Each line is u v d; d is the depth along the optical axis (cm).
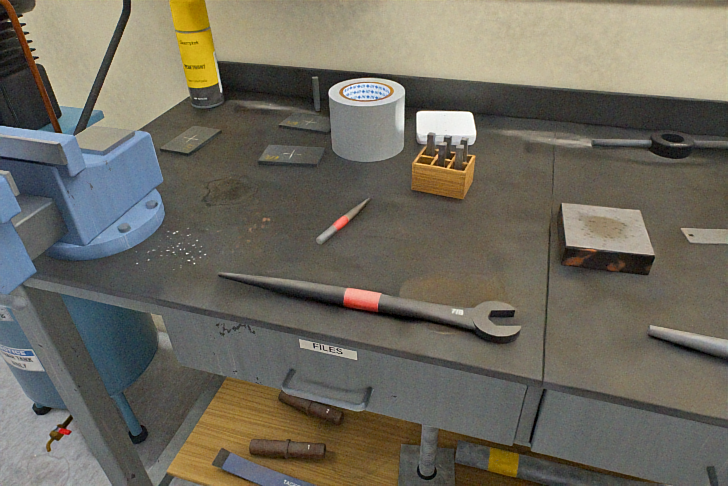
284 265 66.4
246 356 67.1
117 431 100.2
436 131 91.9
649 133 93.8
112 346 131.3
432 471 114.7
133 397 158.9
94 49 121.9
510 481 114.7
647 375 51.4
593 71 93.4
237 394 134.9
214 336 66.6
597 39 90.3
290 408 131.1
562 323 57.2
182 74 118.8
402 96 85.2
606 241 63.8
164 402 157.1
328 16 101.6
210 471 118.2
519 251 67.5
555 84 96.5
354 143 86.3
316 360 63.3
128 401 157.8
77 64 125.8
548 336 55.7
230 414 130.1
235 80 114.1
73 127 105.4
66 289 72.8
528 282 62.7
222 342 66.9
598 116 96.2
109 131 73.0
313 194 80.0
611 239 64.1
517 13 91.6
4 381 165.0
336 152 90.1
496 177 82.7
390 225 72.9
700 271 63.5
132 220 71.5
